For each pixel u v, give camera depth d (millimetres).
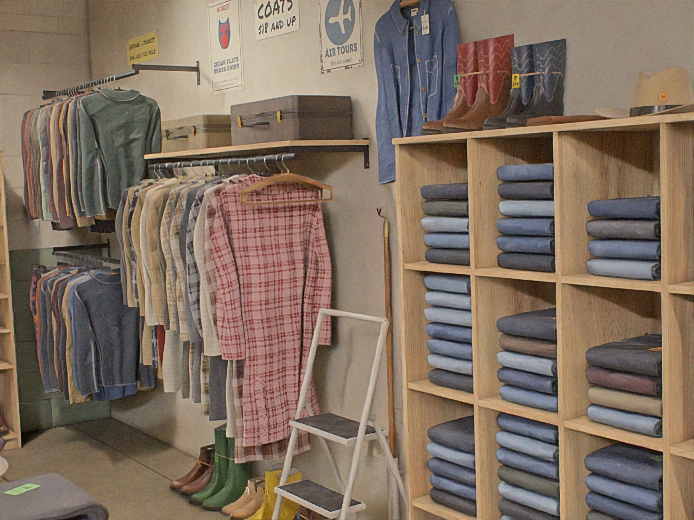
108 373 5522
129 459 5687
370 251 4098
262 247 3959
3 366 5951
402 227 3238
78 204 5238
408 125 3679
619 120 2456
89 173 5142
